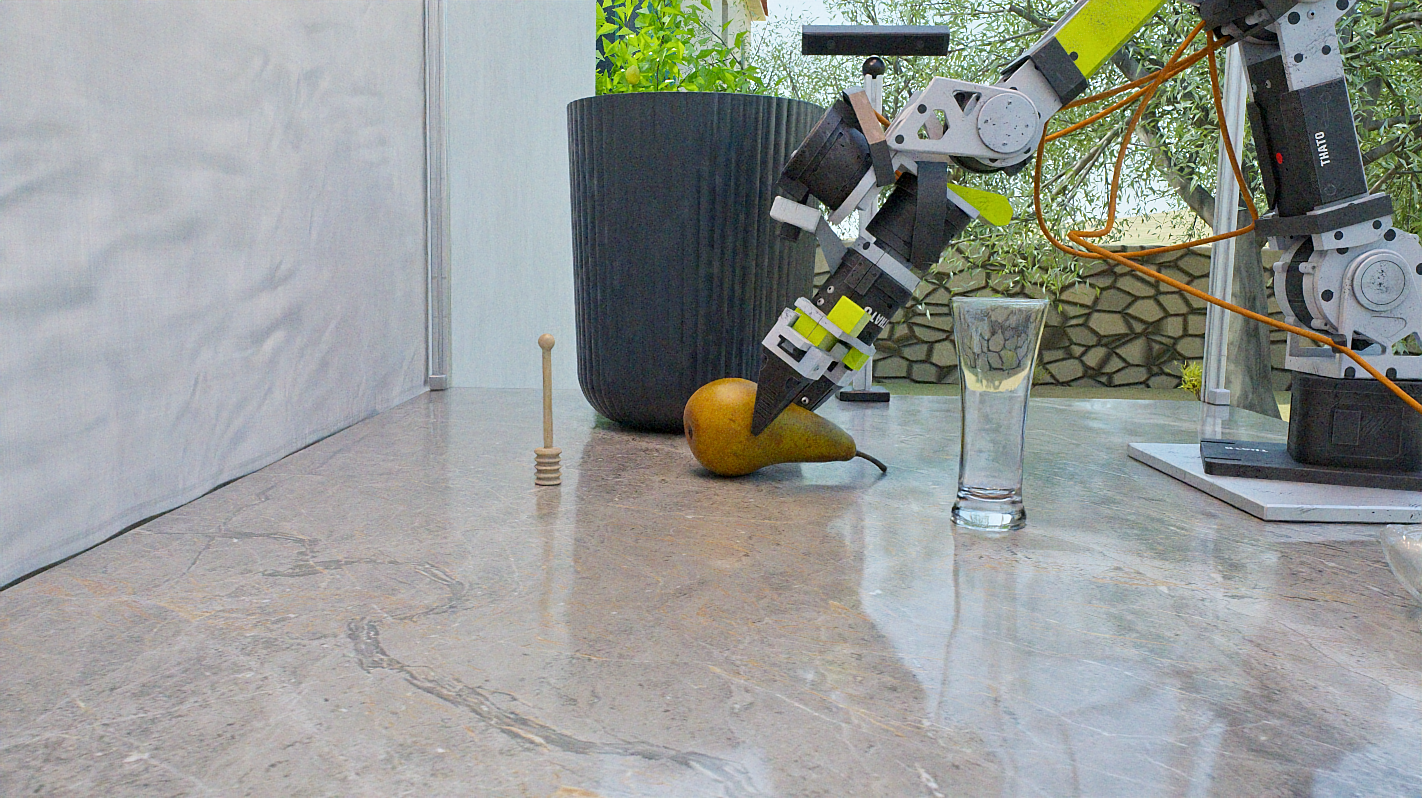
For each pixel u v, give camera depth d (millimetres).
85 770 367
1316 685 461
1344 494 789
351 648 483
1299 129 810
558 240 2947
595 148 1038
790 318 797
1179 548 679
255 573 592
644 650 487
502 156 2191
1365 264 814
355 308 1106
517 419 1156
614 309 1047
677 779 368
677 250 1015
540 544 662
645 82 5514
